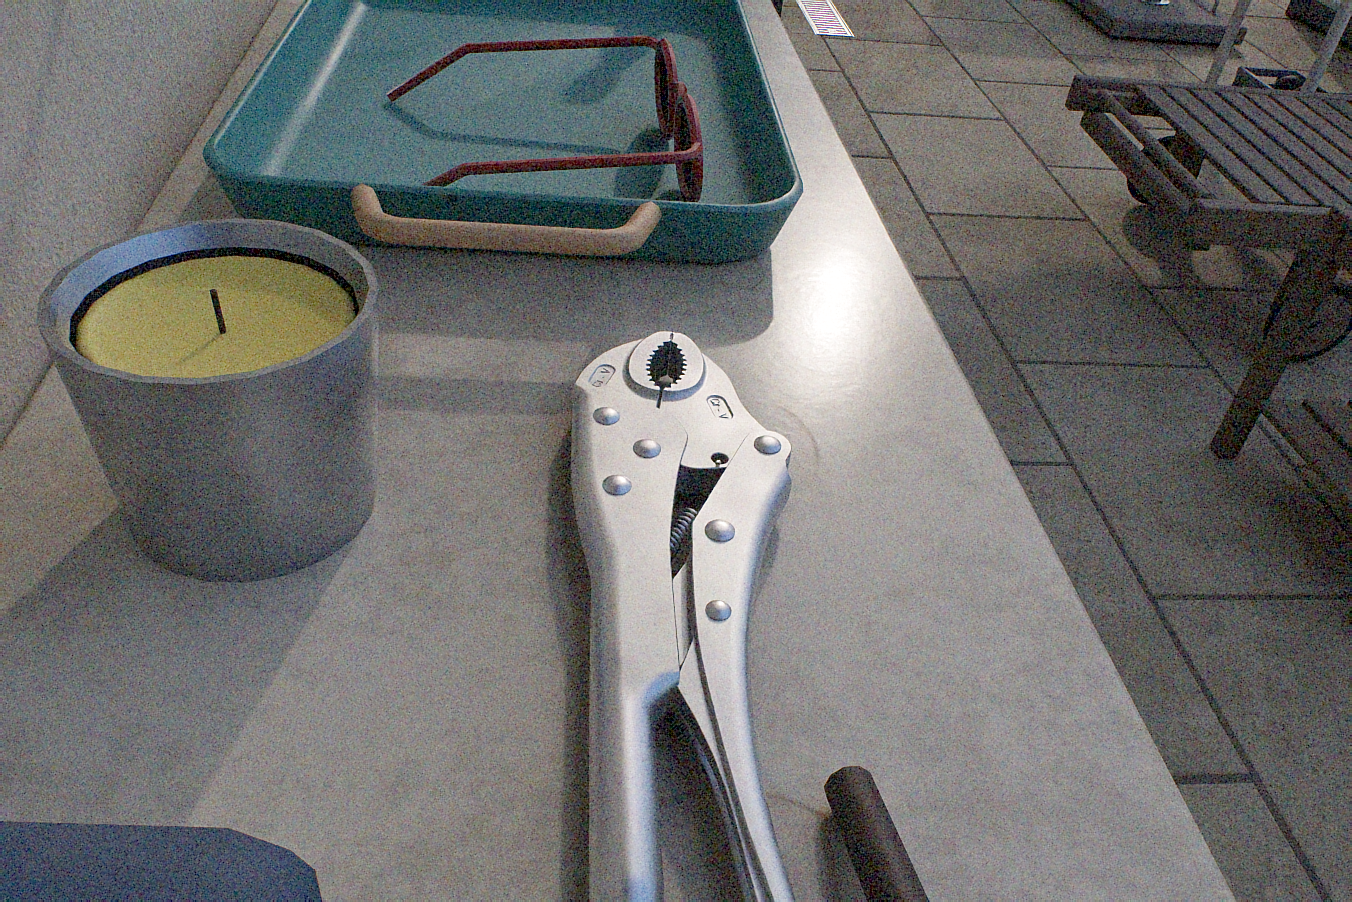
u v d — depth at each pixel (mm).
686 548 316
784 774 258
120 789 238
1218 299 2314
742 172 509
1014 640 300
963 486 351
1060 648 299
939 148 2817
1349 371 2130
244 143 447
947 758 266
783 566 314
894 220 2457
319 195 407
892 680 284
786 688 279
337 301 288
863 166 2680
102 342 265
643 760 238
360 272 287
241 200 414
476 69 582
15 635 268
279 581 290
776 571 312
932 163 2736
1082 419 1908
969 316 2153
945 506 342
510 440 346
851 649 291
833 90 3073
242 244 300
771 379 388
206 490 264
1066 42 3655
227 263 297
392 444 339
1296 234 1965
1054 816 256
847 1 3776
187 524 272
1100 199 2660
